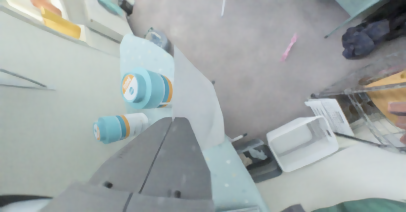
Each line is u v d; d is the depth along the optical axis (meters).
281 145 0.920
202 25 1.108
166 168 0.052
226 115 1.096
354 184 0.394
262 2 0.865
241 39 0.976
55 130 0.205
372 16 0.560
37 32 0.262
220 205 0.278
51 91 0.229
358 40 0.549
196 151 0.063
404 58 0.573
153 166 0.052
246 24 0.944
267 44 0.897
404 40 0.570
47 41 0.269
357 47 0.580
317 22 0.721
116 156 0.056
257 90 0.967
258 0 0.876
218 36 1.055
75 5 0.802
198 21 1.120
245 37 0.961
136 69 0.168
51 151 0.184
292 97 0.862
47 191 0.158
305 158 0.704
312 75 0.786
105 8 1.027
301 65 0.812
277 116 0.920
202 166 0.054
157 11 1.328
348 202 0.315
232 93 1.055
